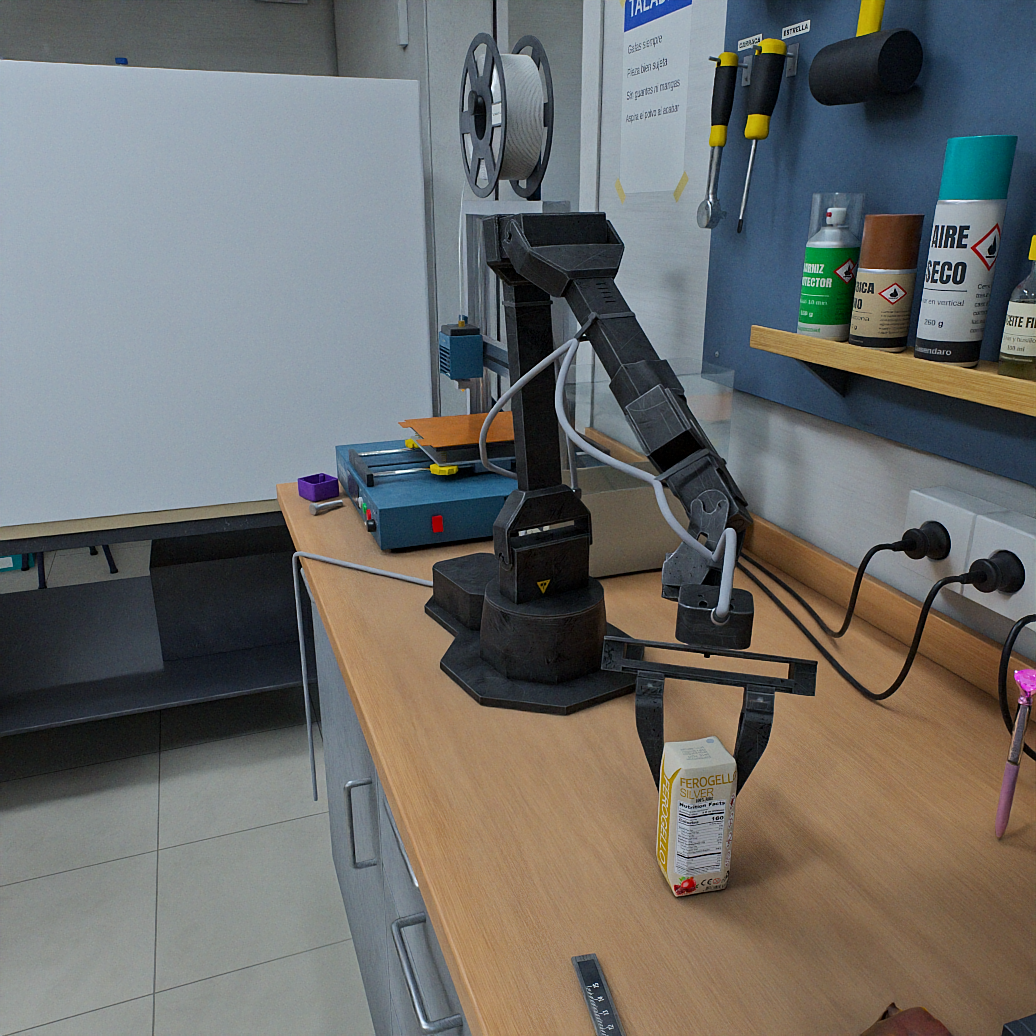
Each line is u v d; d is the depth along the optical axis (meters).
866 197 0.956
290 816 2.106
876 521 1.040
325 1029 1.573
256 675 2.260
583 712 0.869
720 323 1.238
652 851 0.685
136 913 1.830
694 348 1.366
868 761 0.794
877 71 0.839
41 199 1.697
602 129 1.567
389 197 1.893
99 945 1.755
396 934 0.894
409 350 2.007
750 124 1.045
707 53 1.249
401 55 2.750
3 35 3.317
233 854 1.987
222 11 3.516
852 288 0.935
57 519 1.880
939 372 0.753
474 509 1.275
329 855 1.981
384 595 1.129
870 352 0.825
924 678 0.930
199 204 1.783
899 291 0.856
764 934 0.610
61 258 1.736
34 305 1.746
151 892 1.884
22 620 2.567
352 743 1.324
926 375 0.767
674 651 0.986
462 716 0.864
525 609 0.893
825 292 0.930
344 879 1.666
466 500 1.266
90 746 2.384
